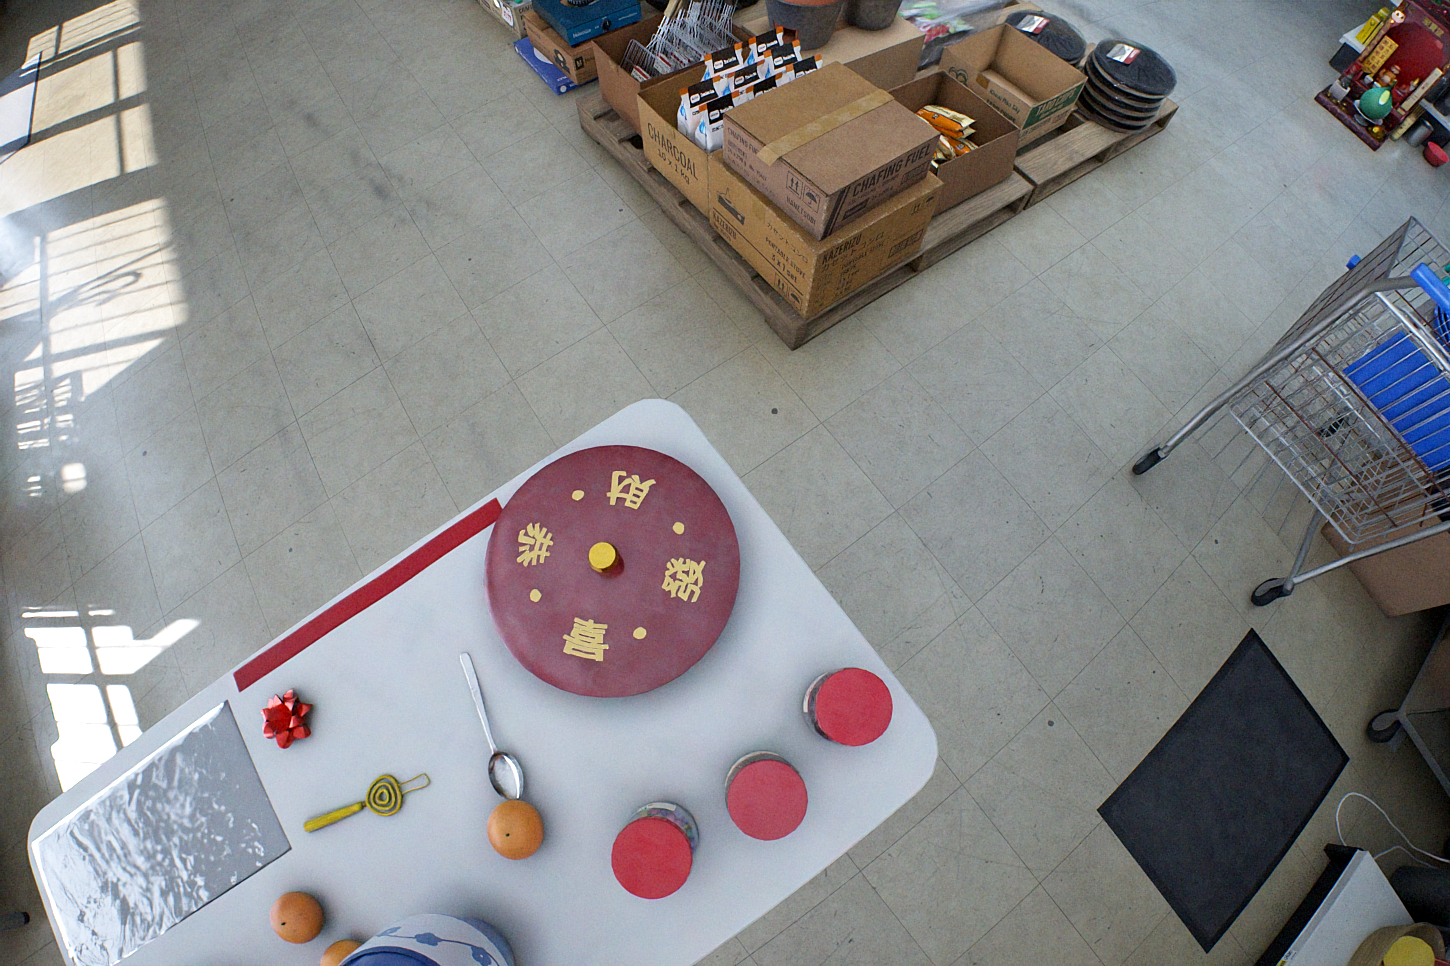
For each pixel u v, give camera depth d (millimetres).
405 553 764
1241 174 2104
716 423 1635
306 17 2463
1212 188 2056
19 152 2221
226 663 1371
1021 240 1899
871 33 1765
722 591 701
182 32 2515
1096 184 2020
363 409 1643
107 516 1507
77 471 1559
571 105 2117
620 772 675
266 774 654
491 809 654
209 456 1584
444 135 2066
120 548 1472
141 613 1406
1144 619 1449
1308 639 1421
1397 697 1349
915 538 1526
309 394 1660
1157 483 1589
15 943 1033
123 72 2411
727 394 1668
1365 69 2268
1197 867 1209
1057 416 1660
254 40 2412
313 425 1623
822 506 1555
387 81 2211
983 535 1531
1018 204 1887
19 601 1396
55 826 600
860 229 1401
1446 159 2249
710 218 1699
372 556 1488
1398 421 981
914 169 1397
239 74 2302
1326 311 1162
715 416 1643
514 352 1712
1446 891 983
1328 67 2548
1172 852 1226
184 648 1379
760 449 1610
